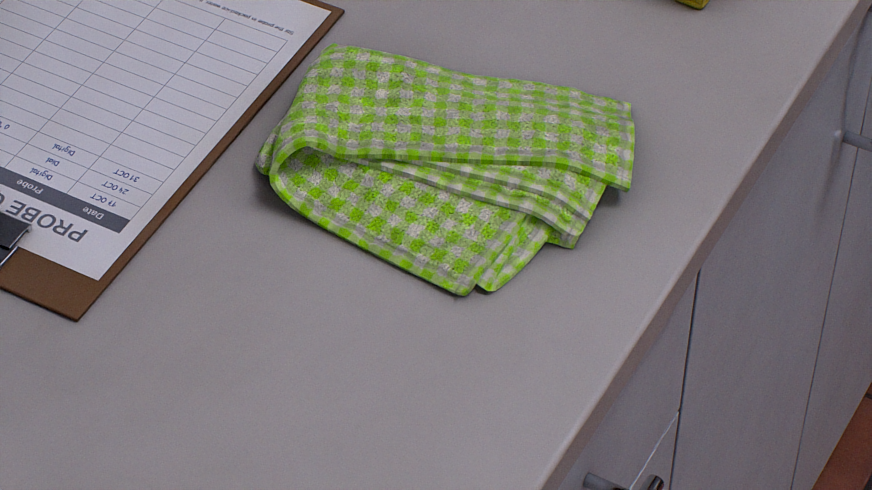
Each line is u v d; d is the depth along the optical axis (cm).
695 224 135.3
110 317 133.7
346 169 138.0
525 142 136.5
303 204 137.5
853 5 147.7
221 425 127.5
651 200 136.9
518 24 148.7
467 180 135.8
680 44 146.2
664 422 152.6
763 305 167.0
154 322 133.2
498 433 125.6
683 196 136.9
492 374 128.5
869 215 191.8
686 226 135.2
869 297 207.2
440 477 123.8
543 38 147.6
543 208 133.9
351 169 137.9
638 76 144.4
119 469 125.9
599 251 134.4
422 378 128.7
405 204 136.1
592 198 134.8
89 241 137.6
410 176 136.7
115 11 152.1
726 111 141.7
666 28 147.3
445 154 136.3
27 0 153.6
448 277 132.9
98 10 152.3
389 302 132.9
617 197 137.3
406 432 126.2
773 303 169.9
